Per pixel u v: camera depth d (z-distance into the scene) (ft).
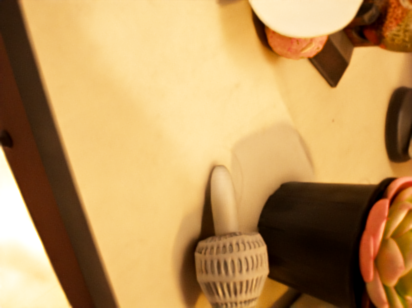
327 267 1.122
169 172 1.034
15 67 0.840
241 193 1.221
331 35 1.346
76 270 1.199
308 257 1.159
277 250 1.227
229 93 1.152
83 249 0.952
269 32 1.186
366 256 1.018
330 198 1.187
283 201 1.264
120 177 0.941
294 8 1.113
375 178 1.815
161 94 0.997
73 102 0.849
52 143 0.860
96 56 0.874
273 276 1.289
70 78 0.839
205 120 1.100
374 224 1.030
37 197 1.172
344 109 1.579
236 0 1.139
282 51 1.191
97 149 0.896
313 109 1.436
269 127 1.281
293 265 1.199
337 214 1.138
